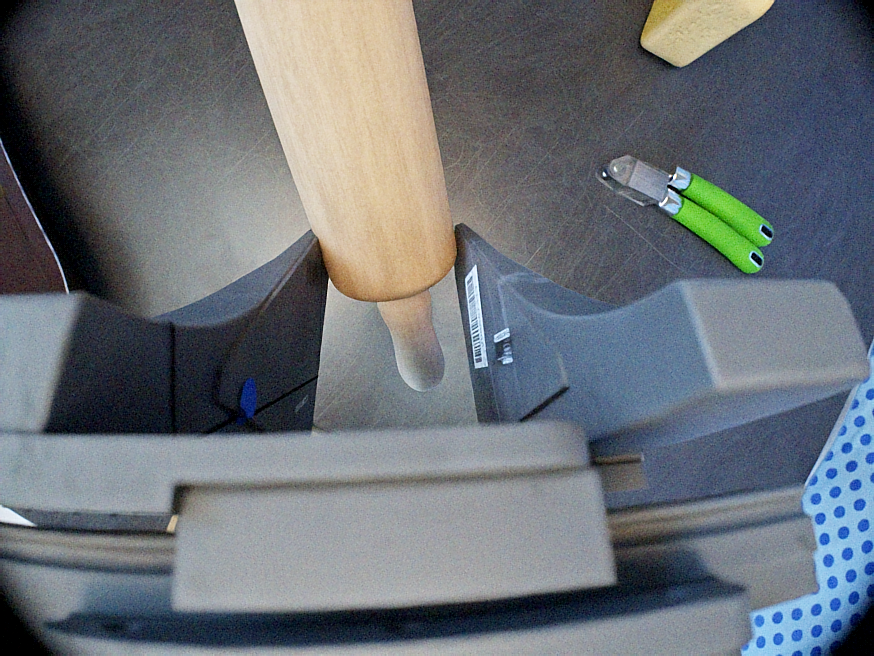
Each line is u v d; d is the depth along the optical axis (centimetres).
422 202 12.0
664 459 45.4
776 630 42.3
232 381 6.6
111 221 37.3
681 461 45.6
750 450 46.6
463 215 40.8
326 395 40.9
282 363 9.4
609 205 42.2
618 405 5.2
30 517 38.6
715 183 43.3
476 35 39.4
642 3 40.8
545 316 7.3
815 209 44.9
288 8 9.0
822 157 44.5
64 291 30.9
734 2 29.6
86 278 37.5
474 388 13.3
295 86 10.0
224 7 36.7
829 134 44.4
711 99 42.4
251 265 39.1
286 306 9.5
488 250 11.7
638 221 42.7
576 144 41.3
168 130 37.2
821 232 45.3
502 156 40.7
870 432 44.0
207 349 5.9
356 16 9.3
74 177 36.6
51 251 30.5
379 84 10.1
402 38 10.2
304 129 10.5
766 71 42.9
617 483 8.0
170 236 38.1
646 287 43.4
